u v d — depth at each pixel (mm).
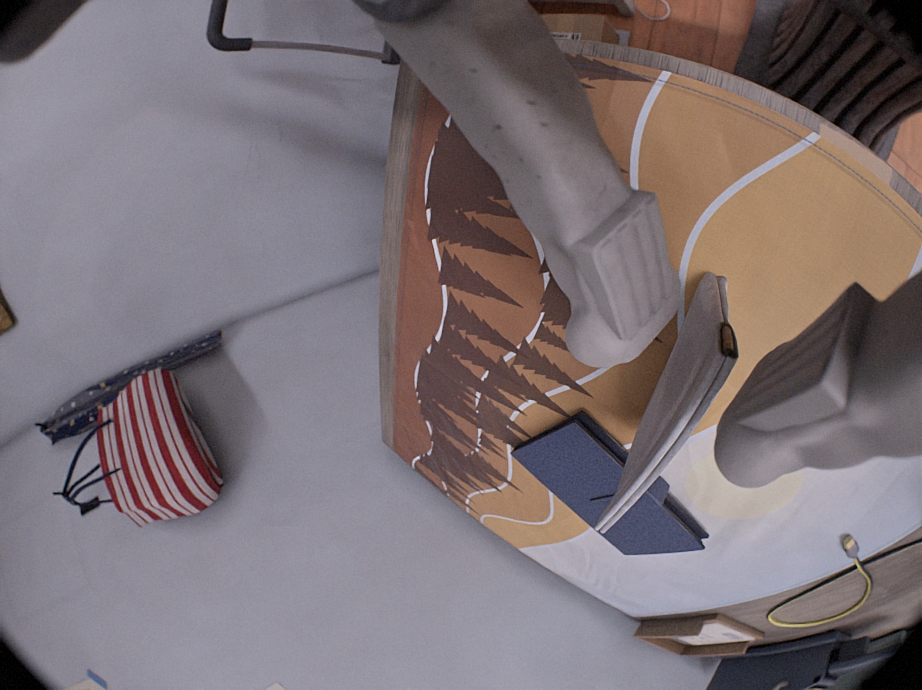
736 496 138
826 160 50
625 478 120
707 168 95
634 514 186
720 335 69
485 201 185
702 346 80
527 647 271
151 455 299
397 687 201
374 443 552
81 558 159
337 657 228
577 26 468
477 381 272
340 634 261
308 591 308
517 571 384
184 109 339
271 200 640
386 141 771
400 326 315
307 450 511
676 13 344
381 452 539
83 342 389
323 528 400
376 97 646
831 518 77
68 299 325
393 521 435
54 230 240
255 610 254
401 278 278
